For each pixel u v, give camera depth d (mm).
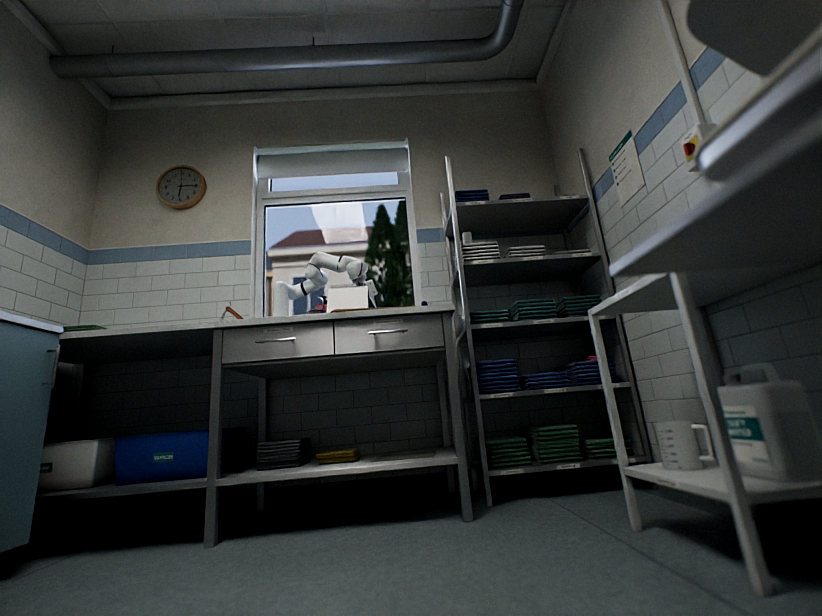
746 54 863
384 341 1748
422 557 1230
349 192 2706
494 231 2539
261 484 2102
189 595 1095
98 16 2229
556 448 1932
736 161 743
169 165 2649
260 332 1743
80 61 2297
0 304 1902
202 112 2765
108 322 2364
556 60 2599
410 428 2256
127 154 2662
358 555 1299
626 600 864
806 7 750
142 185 2605
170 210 2565
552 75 2676
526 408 2304
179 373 2299
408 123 2790
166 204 2551
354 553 1321
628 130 1888
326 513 1938
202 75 2654
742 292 1332
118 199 2574
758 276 1148
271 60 2365
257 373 1999
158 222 2541
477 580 1030
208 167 2654
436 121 2801
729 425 1091
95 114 2625
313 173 2713
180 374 2298
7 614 1074
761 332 1274
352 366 2047
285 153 2734
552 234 2600
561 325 2107
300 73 2702
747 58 867
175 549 1549
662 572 983
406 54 2404
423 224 2590
